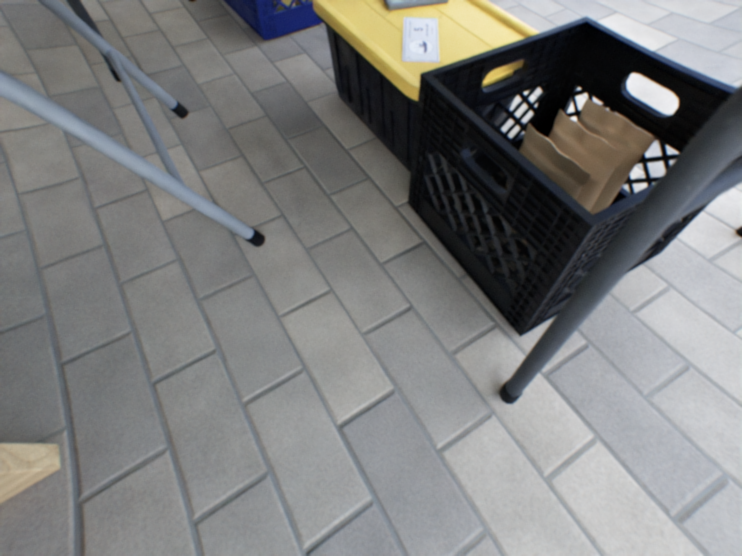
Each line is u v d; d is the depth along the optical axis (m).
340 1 0.883
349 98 0.981
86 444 0.580
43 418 0.601
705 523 0.546
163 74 1.092
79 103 1.011
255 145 0.940
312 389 0.623
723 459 0.586
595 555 0.519
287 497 0.544
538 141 0.662
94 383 0.627
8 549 0.529
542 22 1.281
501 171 0.903
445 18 0.848
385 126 0.890
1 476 0.514
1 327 0.679
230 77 1.091
